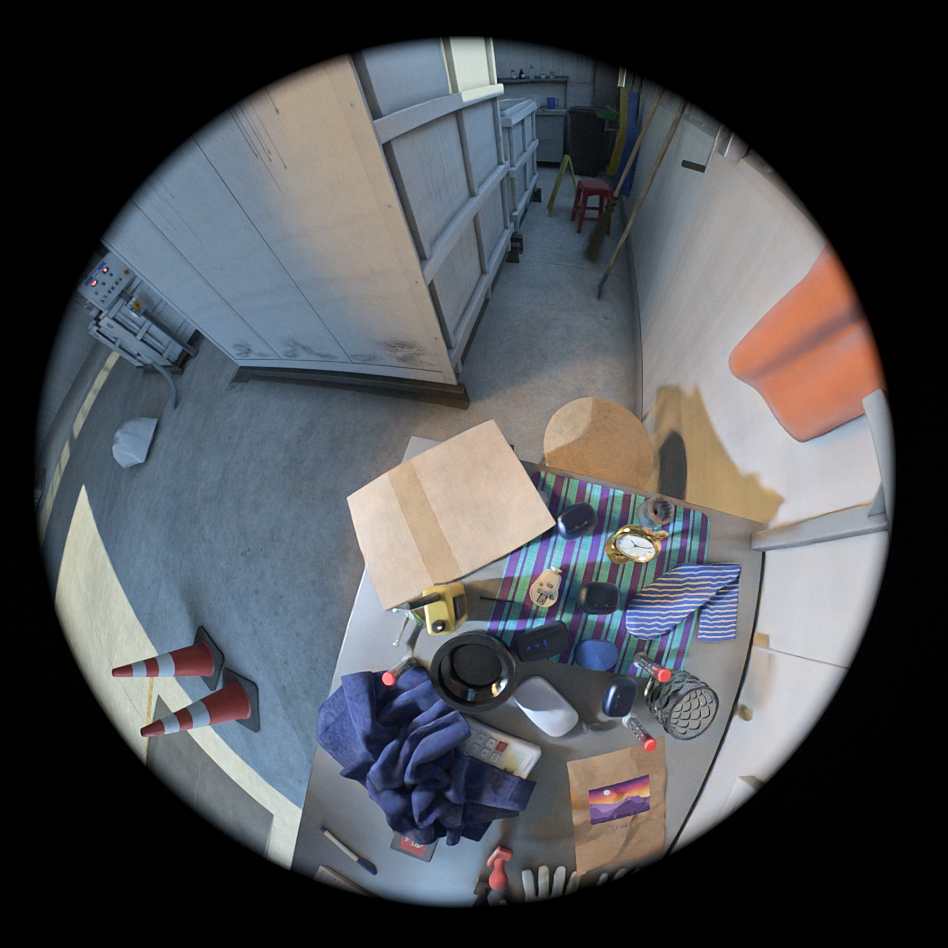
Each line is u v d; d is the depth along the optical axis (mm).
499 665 366
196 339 2663
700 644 315
